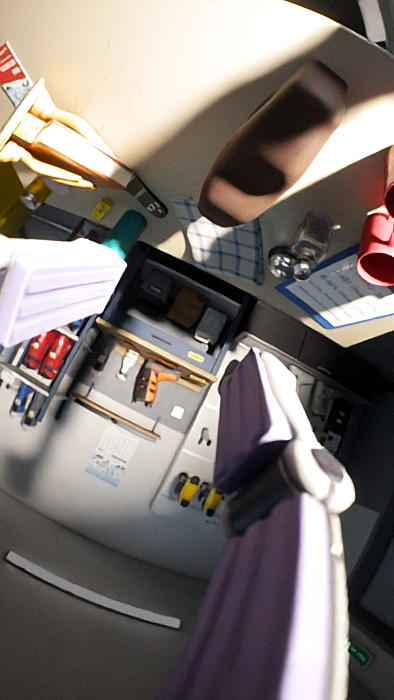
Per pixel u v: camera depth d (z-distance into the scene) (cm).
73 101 38.1
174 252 79.4
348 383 220.3
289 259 56.0
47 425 214.1
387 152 26.1
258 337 213.7
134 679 71.3
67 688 51.8
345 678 83.6
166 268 204.7
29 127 34.8
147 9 18.7
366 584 155.8
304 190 40.8
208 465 215.5
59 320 5.1
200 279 242.5
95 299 6.4
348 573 164.6
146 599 148.2
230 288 233.7
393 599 124.9
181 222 64.2
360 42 14.8
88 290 5.6
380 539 165.5
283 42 19.2
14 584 102.1
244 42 21.0
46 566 134.7
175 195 56.4
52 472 207.0
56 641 77.7
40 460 207.2
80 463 212.9
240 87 28.0
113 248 64.3
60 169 43.5
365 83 19.5
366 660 87.7
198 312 215.8
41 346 191.3
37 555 140.7
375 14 29.0
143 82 31.6
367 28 35.1
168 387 237.1
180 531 214.3
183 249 75.9
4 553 122.5
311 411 238.5
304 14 14.5
